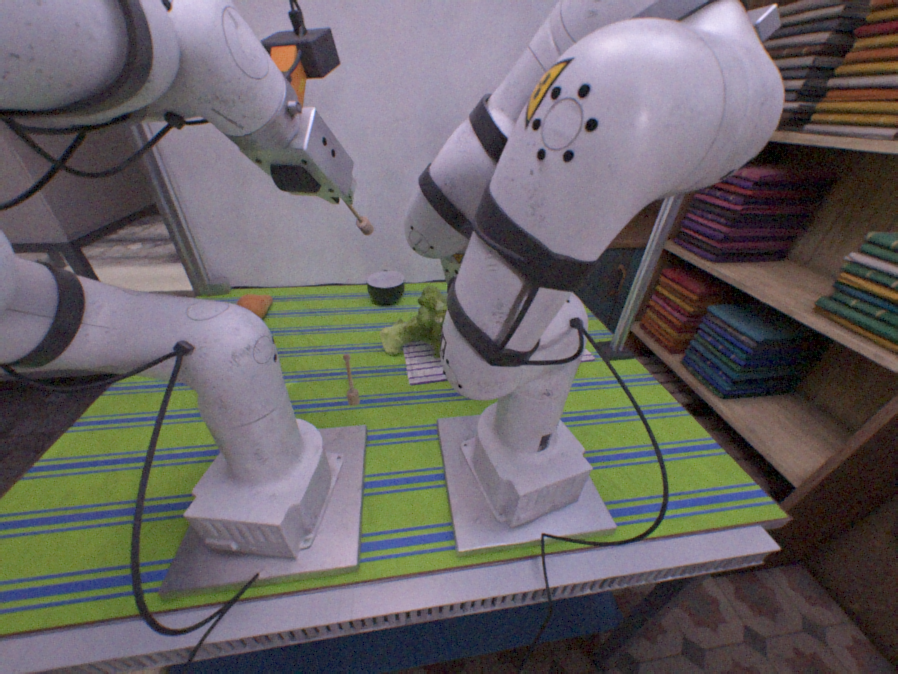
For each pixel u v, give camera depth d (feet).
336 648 2.550
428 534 1.428
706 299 3.804
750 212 3.270
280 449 1.223
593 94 0.446
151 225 12.654
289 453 1.271
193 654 1.086
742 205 3.247
